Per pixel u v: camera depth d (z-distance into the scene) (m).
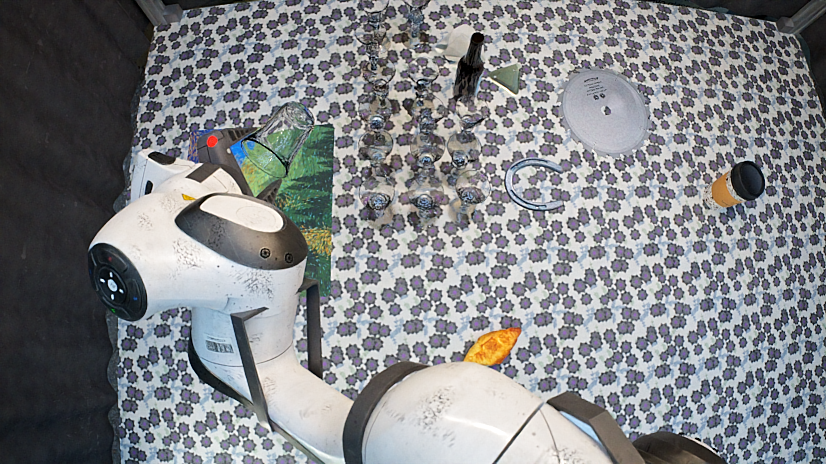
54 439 0.707
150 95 1.069
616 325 0.958
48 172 0.767
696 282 0.977
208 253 0.354
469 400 0.266
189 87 1.072
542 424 0.257
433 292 0.972
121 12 0.948
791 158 1.048
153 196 0.387
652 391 0.927
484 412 0.259
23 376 0.661
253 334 0.386
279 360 0.420
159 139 1.043
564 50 1.098
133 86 1.060
